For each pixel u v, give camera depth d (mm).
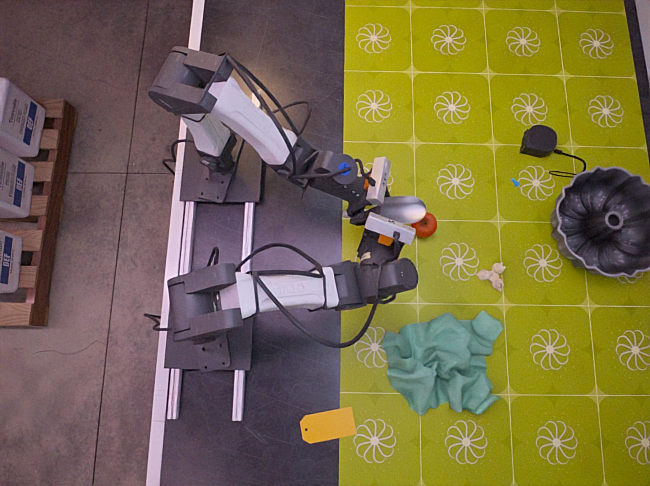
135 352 1901
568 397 1022
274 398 1024
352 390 1026
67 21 2255
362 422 1011
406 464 992
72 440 1824
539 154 1131
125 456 1812
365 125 1169
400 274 761
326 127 1169
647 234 1066
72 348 1904
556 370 1036
